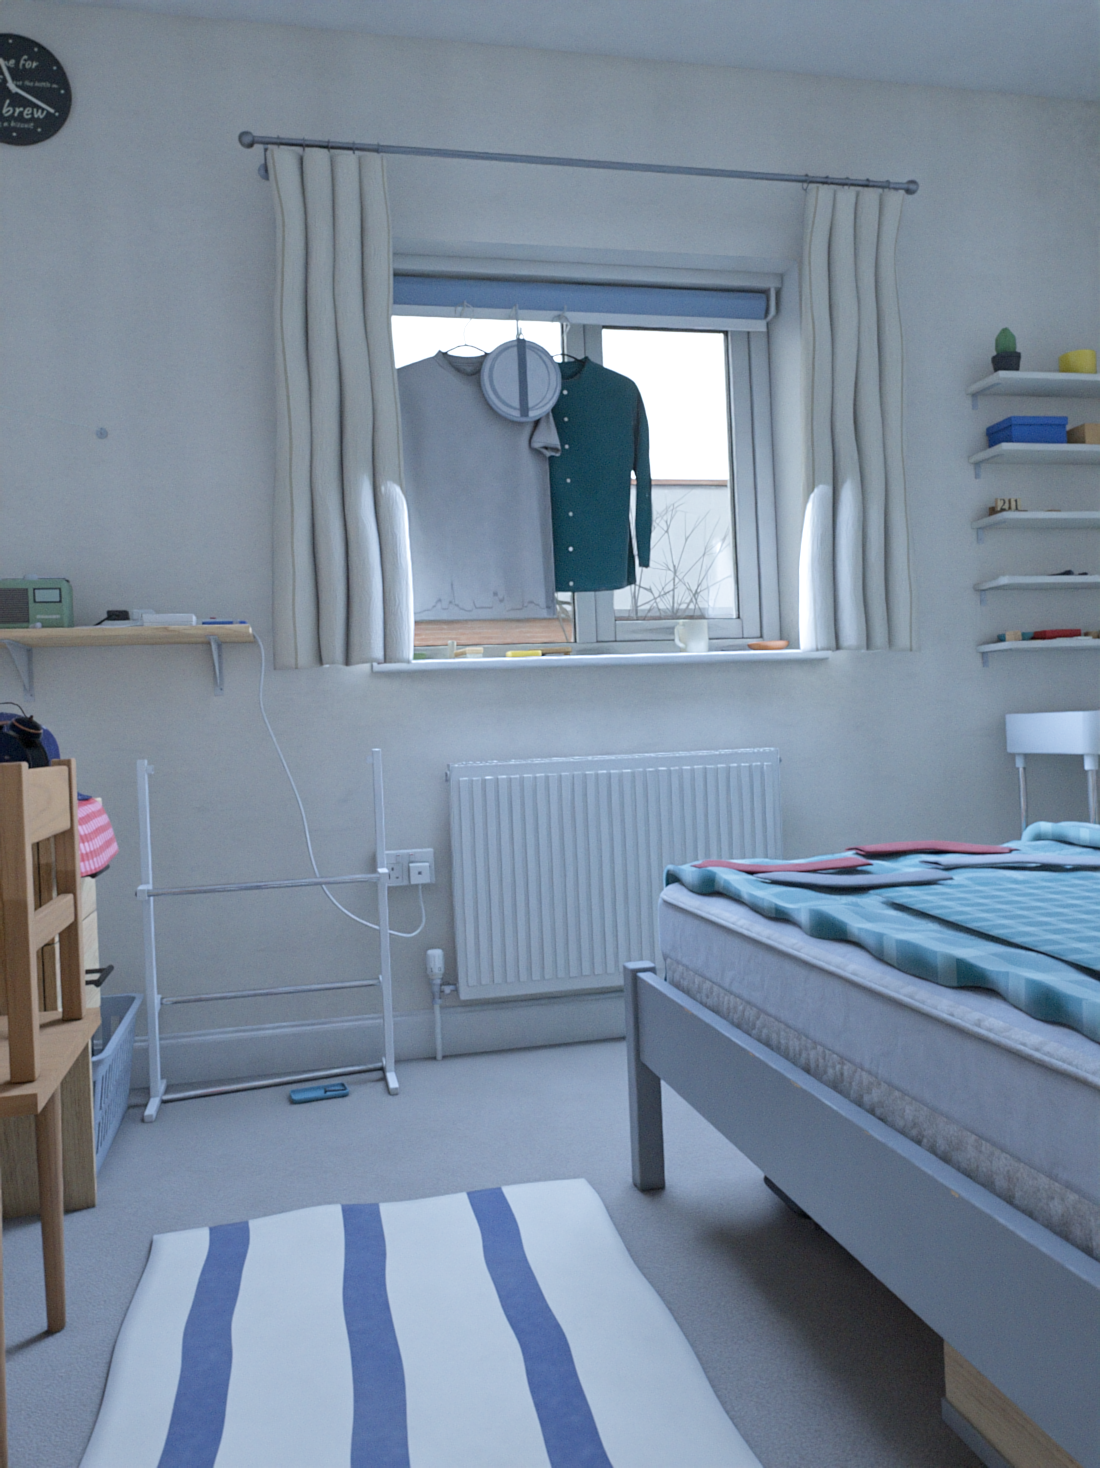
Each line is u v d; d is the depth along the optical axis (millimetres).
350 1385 1445
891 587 3106
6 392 2724
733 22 2943
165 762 2798
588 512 3123
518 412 2969
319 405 2734
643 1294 1638
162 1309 1654
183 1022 2802
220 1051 2807
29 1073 1310
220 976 2822
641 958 2991
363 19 2867
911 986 1207
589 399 3126
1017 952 1161
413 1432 1342
